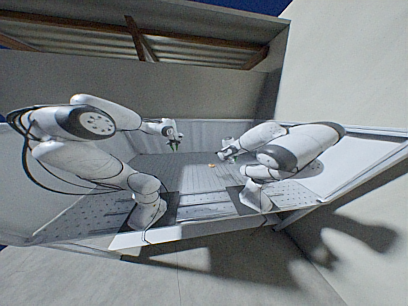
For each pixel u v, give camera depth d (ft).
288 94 3.315
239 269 2.995
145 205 1.720
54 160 0.751
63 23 2.988
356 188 2.116
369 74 1.831
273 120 3.666
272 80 3.863
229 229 3.444
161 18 2.926
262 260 3.188
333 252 2.597
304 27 2.706
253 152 5.170
